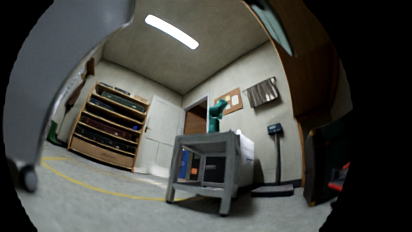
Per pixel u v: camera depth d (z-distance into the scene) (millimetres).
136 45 2069
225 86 2151
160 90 3261
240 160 869
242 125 1558
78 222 109
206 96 2638
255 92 1390
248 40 1501
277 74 1137
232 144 496
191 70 2672
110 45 1986
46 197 85
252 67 1619
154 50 2209
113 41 1887
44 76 99
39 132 120
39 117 116
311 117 576
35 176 76
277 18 111
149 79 3130
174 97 3504
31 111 80
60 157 590
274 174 887
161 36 1847
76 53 192
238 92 1794
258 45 1501
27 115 65
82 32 159
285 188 505
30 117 78
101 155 1576
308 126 635
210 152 983
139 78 2940
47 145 630
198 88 3067
